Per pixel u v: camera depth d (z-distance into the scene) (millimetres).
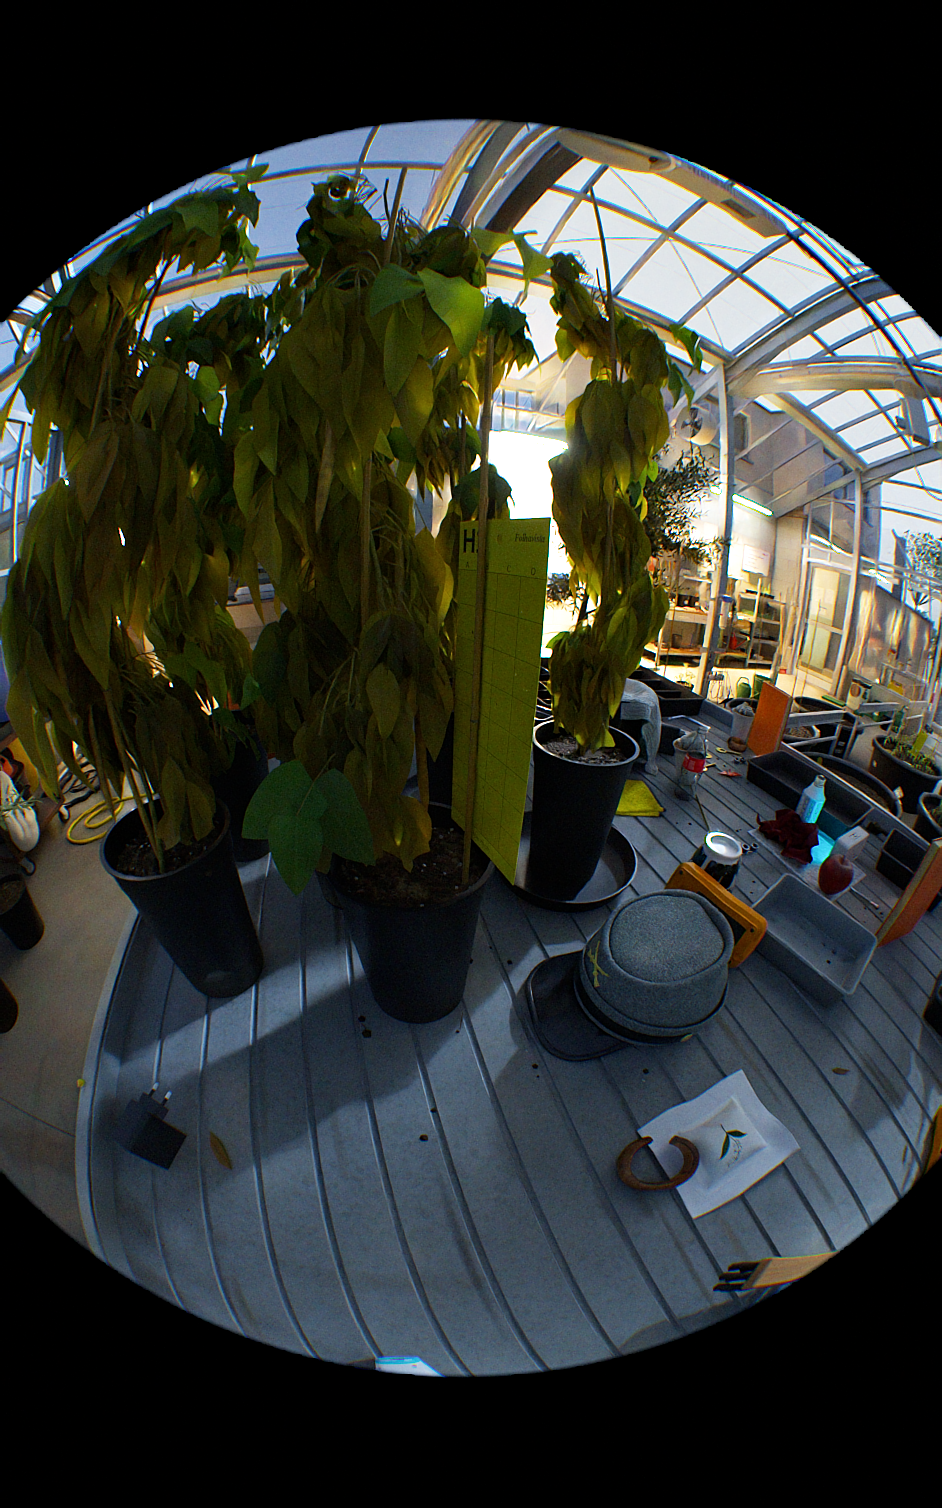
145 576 256
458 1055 392
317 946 522
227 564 472
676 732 1063
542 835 627
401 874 380
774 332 1674
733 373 2424
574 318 350
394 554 330
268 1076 337
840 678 4680
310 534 302
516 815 288
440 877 375
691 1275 95
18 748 1779
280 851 239
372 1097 336
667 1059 366
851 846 590
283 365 175
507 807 298
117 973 364
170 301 1271
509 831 301
